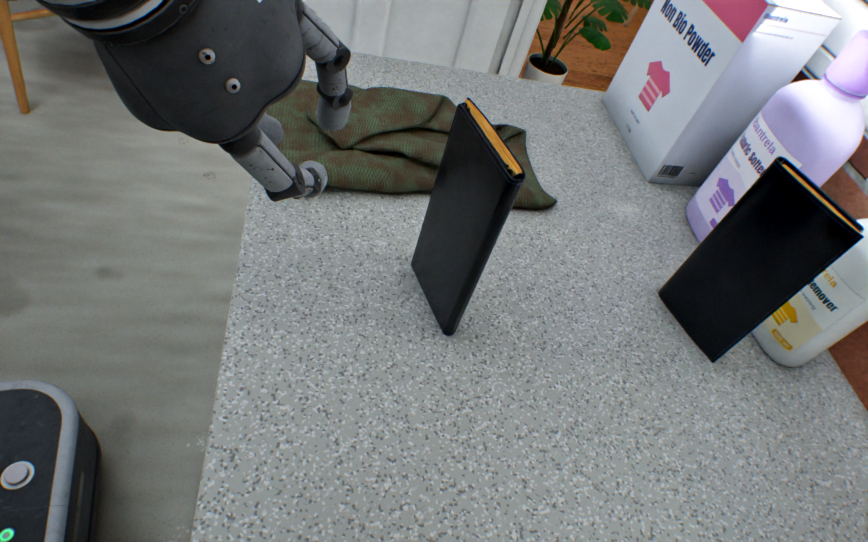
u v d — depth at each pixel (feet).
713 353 1.818
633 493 1.465
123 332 4.608
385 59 2.610
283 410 1.395
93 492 3.549
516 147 2.361
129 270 5.005
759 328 1.926
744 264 1.653
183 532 3.772
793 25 1.919
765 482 1.579
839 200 2.000
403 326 1.645
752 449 1.643
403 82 2.516
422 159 2.039
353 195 1.960
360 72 2.488
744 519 1.489
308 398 1.431
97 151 5.851
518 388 1.595
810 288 1.743
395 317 1.659
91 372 4.333
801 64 2.053
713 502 1.501
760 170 1.950
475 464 1.417
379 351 1.570
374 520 1.275
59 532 2.935
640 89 2.517
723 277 1.725
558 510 1.389
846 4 2.049
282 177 0.924
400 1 5.526
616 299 1.922
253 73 0.736
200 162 6.092
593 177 2.370
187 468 4.040
